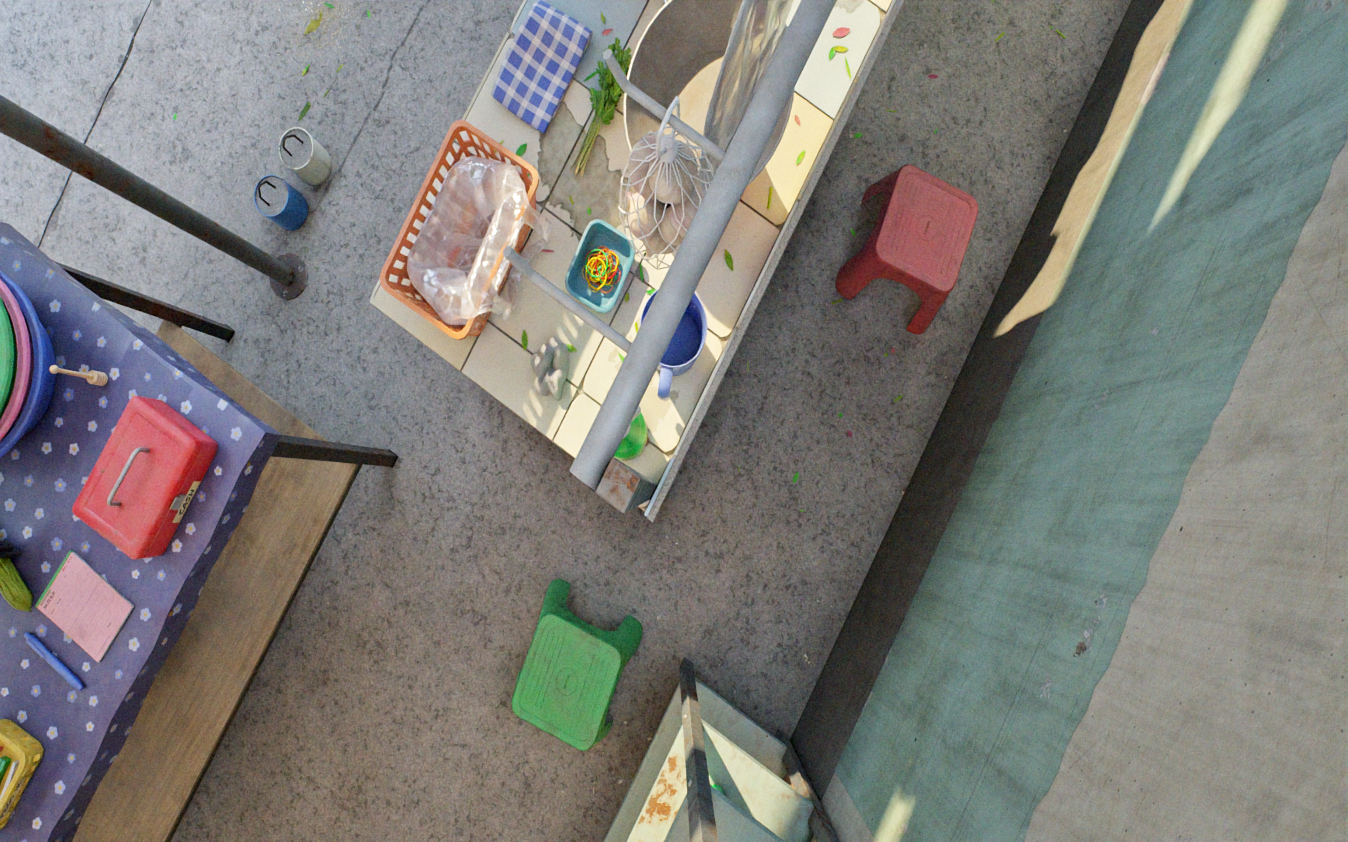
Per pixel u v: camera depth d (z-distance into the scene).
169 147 2.159
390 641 2.077
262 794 2.049
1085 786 0.891
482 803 2.052
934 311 1.996
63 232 2.141
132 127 2.161
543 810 2.053
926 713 1.364
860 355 2.137
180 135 2.161
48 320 1.360
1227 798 0.706
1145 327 1.252
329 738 2.060
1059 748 0.966
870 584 2.023
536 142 1.348
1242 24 1.434
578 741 1.811
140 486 1.275
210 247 2.142
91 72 2.170
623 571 2.095
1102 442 1.213
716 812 1.201
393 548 2.093
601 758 2.063
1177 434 1.034
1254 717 0.719
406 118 2.170
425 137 2.167
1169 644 0.867
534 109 1.341
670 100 1.098
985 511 1.526
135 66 2.173
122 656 1.324
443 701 2.069
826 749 1.764
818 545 2.103
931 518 1.809
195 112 2.166
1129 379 1.224
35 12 2.180
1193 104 1.474
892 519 2.104
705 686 1.923
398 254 1.213
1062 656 1.051
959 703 1.266
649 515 1.157
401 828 2.047
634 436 1.169
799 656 2.084
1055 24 2.202
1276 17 1.320
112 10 2.182
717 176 0.560
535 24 1.315
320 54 2.179
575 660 1.824
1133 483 1.080
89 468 1.344
